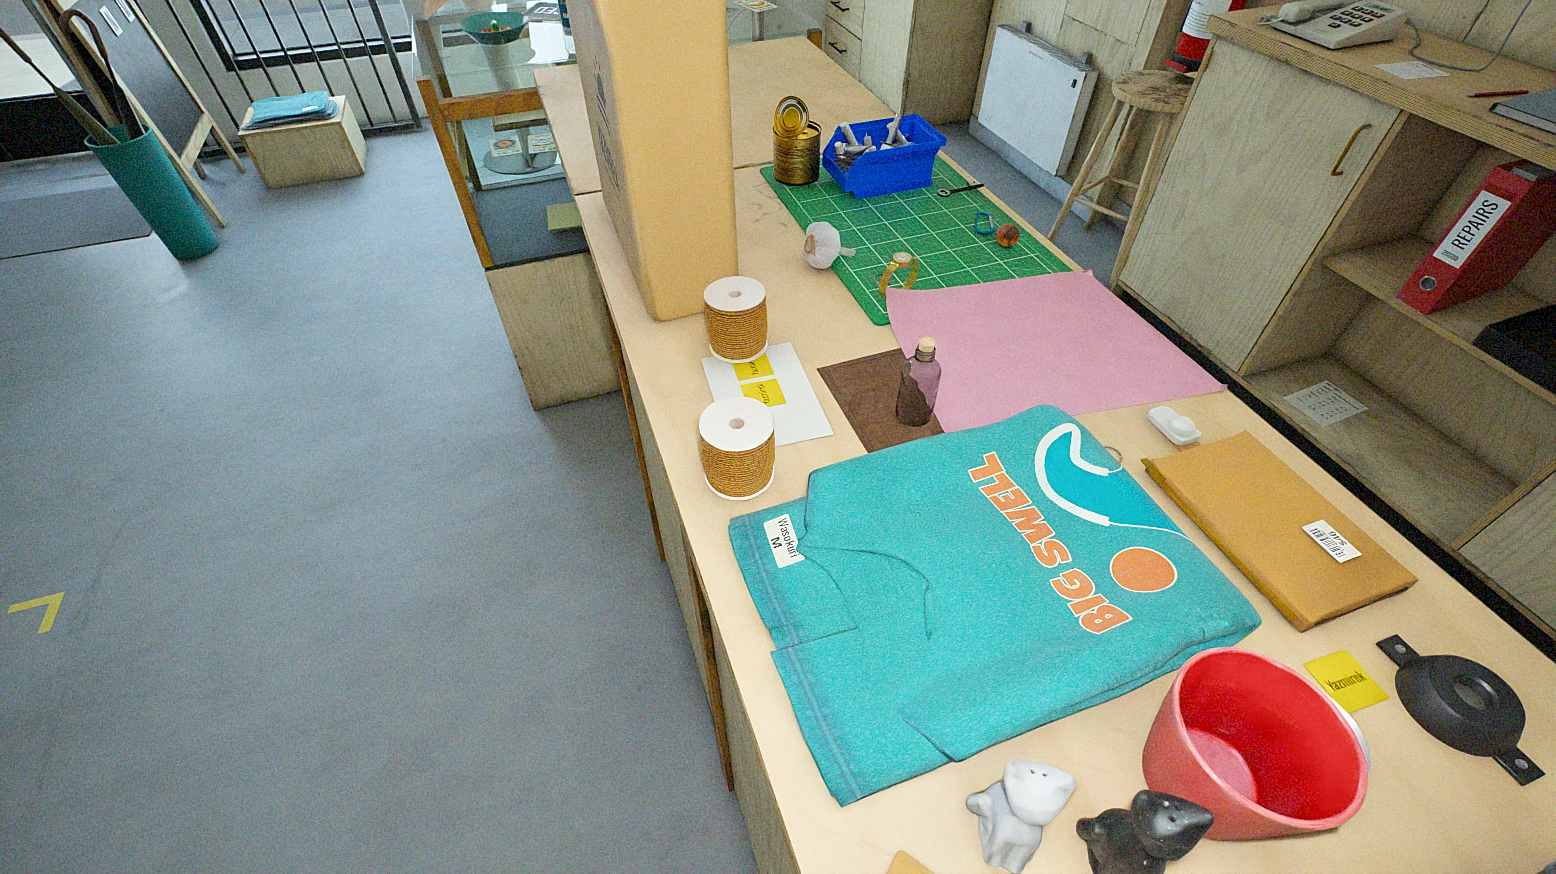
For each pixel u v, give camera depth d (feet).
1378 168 5.241
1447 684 1.703
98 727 4.797
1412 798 1.600
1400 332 6.345
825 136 4.067
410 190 10.109
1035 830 1.387
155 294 8.344
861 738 1.636
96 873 4.196
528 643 5.212
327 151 10.089
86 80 7.918
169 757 4.658
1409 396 6.407
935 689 1.709
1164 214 7.101
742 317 2.522
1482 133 4.536
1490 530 5.103
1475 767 1.645
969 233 3.292
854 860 1.519
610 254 3.203
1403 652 1.827
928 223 3.357
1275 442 2.370
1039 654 1.727
